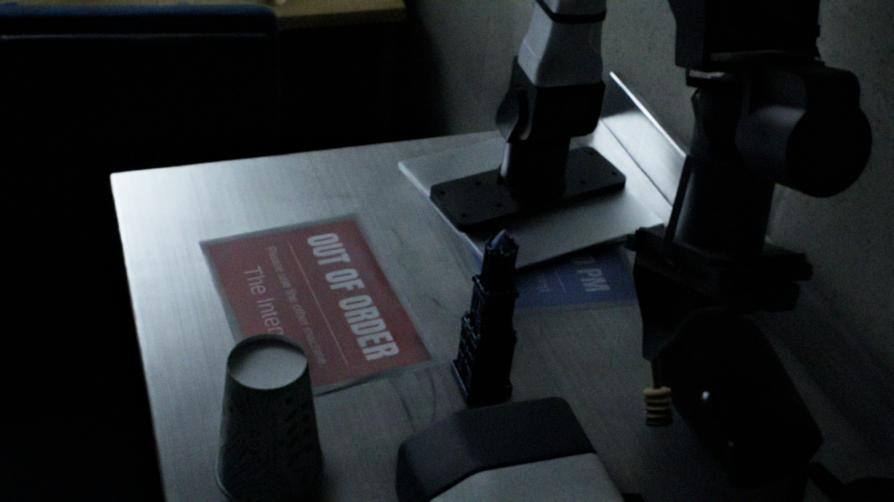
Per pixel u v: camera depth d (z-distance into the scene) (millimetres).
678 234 692
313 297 913
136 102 1312
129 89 1297
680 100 1064
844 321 865
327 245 971
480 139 1140
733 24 625
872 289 836
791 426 743
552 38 897
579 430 722
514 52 1448
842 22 825
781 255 677
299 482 736
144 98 1310
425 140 1128
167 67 1285
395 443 795
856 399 849
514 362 875
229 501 739
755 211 665
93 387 1969
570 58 910
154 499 1786
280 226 988
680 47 660
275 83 1367
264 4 1670
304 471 735
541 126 943
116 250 1453
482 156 1096
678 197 678
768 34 638
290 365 704
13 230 1415
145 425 1910
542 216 1023
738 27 627
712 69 640
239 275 927
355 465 775
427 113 1852
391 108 2063
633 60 1142
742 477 799
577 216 1029
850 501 686
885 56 787
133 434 1891
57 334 2068
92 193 1397
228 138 1377
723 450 760
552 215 1026
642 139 1116
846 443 839
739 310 652
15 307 2116
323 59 2206
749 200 661
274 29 1311
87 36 1244
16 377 1971
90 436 1878
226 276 924
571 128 956
